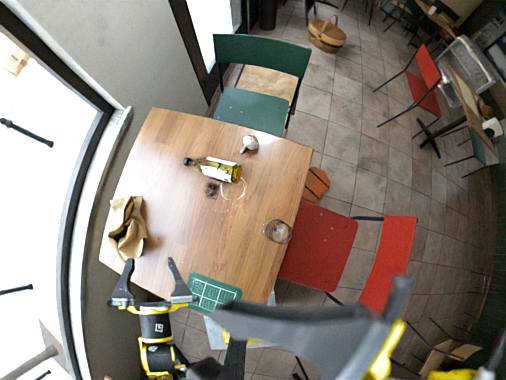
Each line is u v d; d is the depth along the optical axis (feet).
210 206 1.796
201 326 3.740
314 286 2.562
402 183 4.387
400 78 5.116
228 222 1.772
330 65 5.042
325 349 0.193
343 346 0.185
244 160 1.877
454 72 2.429
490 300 2.625
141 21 1.429
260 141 1.913
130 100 1.993
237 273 1.690
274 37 5.247
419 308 3.716
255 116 3.016
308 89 4.829
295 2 5.857
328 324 0.206
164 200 1.801
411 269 3.963
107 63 1.344
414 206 4.277
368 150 4.532
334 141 4.553
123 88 1.776
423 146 4.507
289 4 5.793
